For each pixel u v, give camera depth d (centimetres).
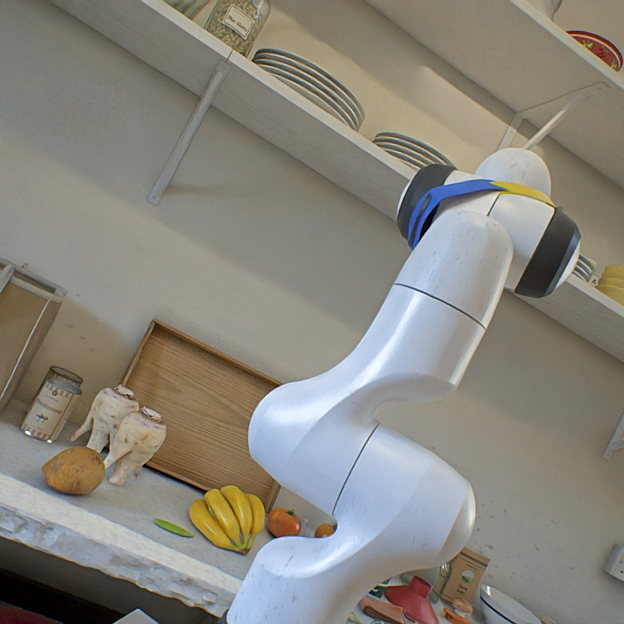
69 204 147.3
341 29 160.9
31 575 151.6
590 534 193.2
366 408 66.0
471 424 179.8
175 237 154.1
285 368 164.1
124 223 150.7
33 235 145.8
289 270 162.3
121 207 150.3
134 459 124.9
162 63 142.9
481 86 171.5
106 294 150.9
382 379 64.9
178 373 154.1
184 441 152.3
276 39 156.8
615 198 186.2
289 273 162.3
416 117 168.1
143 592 158.9
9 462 111.2
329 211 163.8
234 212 157.4
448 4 145.9
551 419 186.6
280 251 161.2
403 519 62.3
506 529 185.5
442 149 170.8
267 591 64.3
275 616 63.3
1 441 118.6
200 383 155.8
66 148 146.2
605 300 147.1
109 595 156.7
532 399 184.4
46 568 152.3
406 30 164.3
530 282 73.9
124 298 152.1
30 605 140.7
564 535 190.8
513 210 73.5
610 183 185.4
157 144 151.3
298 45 158.3
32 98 143.6
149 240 152.5
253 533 125.5
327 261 164.8
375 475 63.6
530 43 144.5
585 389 188.8
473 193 74.7
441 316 64.8
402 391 65.9
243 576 115.3
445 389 66.3
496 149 175.0
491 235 66.3
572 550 192.0
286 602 63.3
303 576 63.4
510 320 180.5
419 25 159.3
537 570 189.3
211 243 156.5
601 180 184.5
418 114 168.2
